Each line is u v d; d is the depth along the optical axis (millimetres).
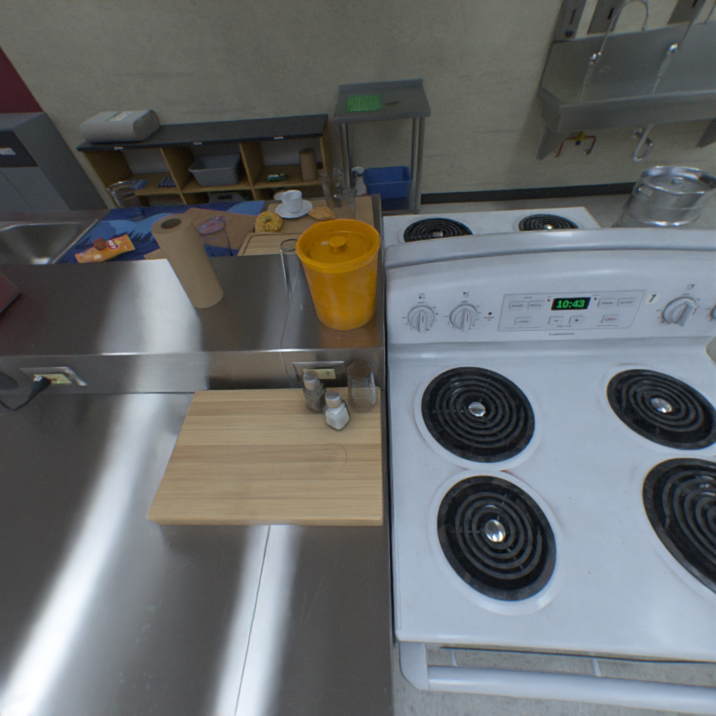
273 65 2552
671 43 2397
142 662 541
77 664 546
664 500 628
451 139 2874
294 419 752
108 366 802
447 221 1314
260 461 694
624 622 534
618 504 639
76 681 534
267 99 2705
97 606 592
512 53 2469
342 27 2392
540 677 584
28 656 558
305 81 2615
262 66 2558
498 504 640
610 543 600
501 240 780
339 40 2440
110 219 1516
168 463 704
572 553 594
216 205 1532
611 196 3147
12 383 857
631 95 2594
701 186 2183
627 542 600
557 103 2345
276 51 2494
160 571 617
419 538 624
